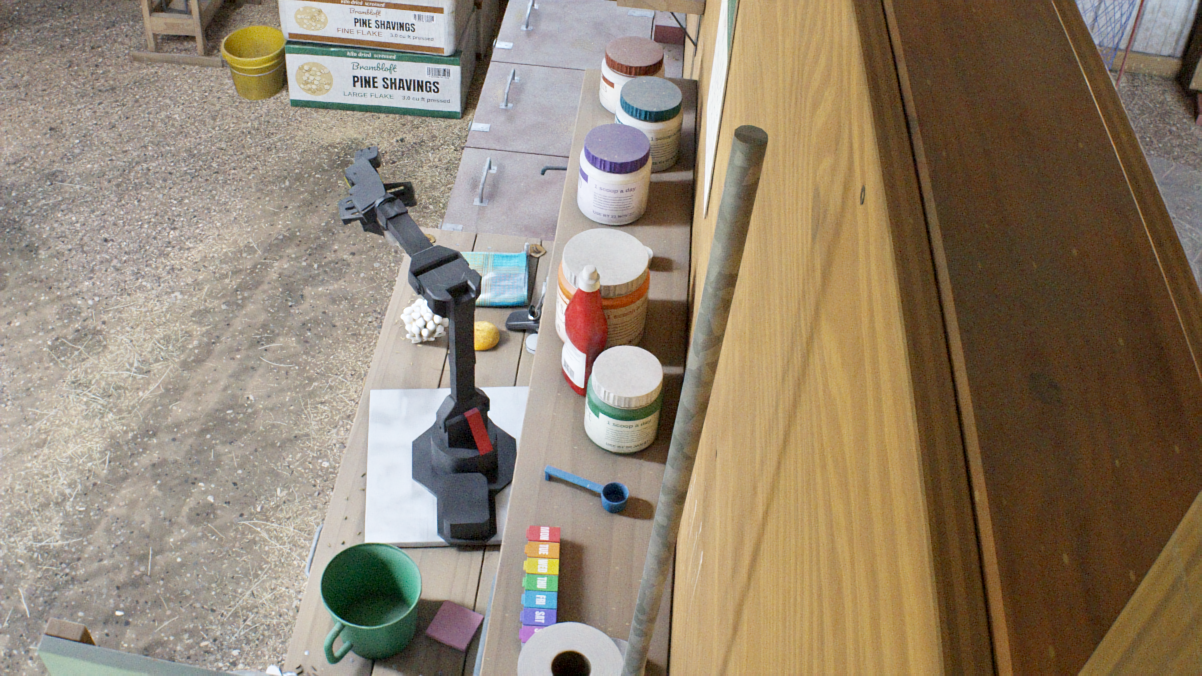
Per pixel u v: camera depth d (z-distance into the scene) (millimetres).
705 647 1044
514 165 3231
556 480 1677
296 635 1992
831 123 666
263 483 3326
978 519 376
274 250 4073
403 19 4410
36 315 3744
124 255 3997
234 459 3379
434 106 4676
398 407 2387
